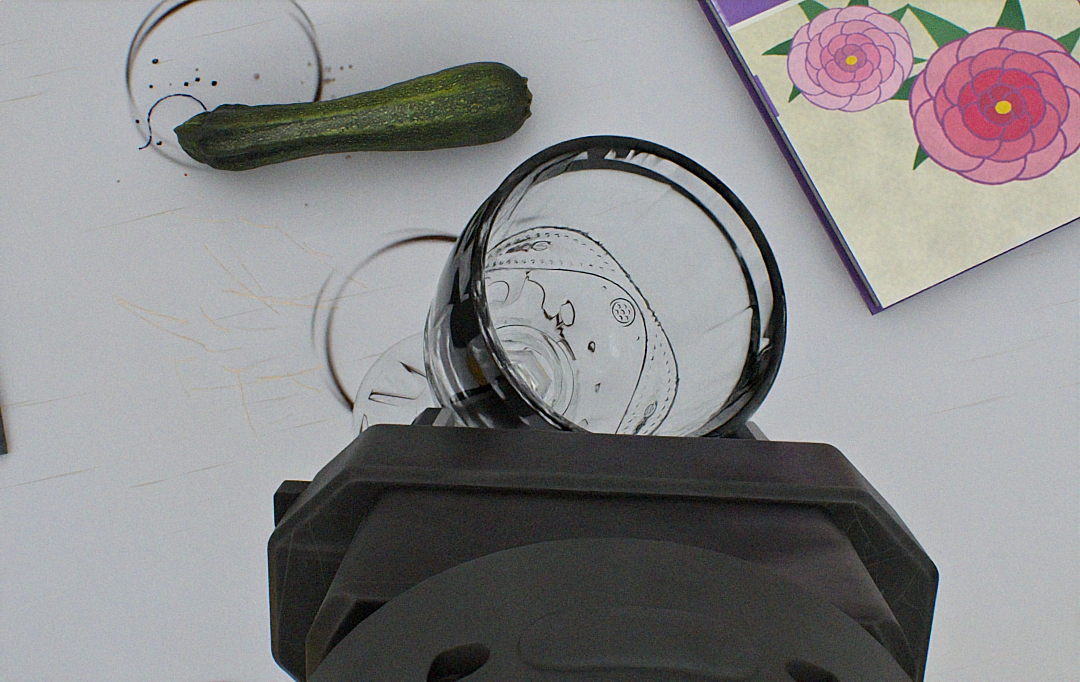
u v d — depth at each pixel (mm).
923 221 472
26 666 456
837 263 486
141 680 454
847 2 495
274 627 183
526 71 509
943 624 451
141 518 469
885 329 479
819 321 480
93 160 505
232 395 479
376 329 484
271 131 466
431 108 465
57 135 508
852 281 484
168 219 497
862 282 481
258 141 467
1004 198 473
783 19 494
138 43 517
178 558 464
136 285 491
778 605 107
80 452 475
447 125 467
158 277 492
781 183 494
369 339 483
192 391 480
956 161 477
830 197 475
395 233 493
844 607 139
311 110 468
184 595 461
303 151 471
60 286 492
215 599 460
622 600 102
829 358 476
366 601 137
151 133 507
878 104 484
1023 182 474
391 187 498
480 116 465
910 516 461
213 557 464
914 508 462
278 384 480
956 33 490
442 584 114
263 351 483
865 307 481
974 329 478
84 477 473
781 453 188
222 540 466
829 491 173
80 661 456
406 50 513
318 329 485
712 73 507
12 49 518
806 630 105
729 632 96
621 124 502
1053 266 483
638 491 173
